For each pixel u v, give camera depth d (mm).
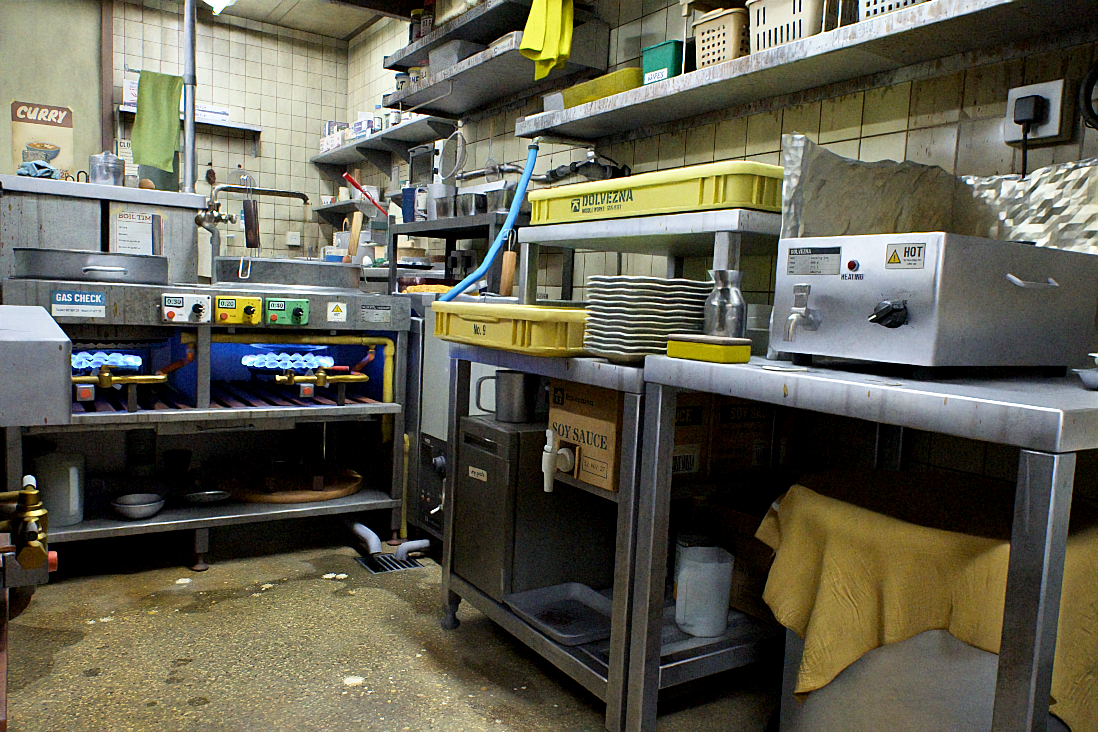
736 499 1669
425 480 2187
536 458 1548
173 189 2690
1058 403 759
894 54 1422
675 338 1121
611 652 1242
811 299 1061
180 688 1422
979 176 1344
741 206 1261
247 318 1969
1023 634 733
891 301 951
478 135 2883
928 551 947
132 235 2398
